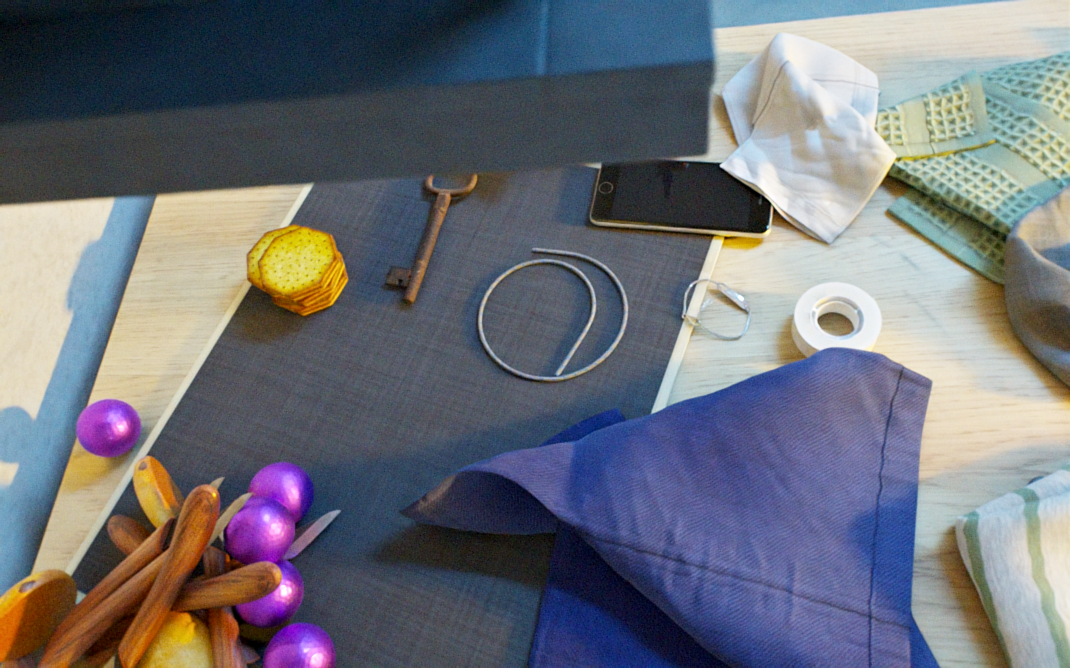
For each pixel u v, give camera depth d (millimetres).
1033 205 568
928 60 670
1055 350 525
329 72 111
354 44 113
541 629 496
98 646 524
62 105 116
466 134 120
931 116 617
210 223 709
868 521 498
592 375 576
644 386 566
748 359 568
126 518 539
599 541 485
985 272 566
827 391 518
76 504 597
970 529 471
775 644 455
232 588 474
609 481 500
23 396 640
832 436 518
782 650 453
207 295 671
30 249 652
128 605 502
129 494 589
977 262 572
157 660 500
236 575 474
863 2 1943
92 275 722
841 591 478
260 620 499
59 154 128
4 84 121
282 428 595
